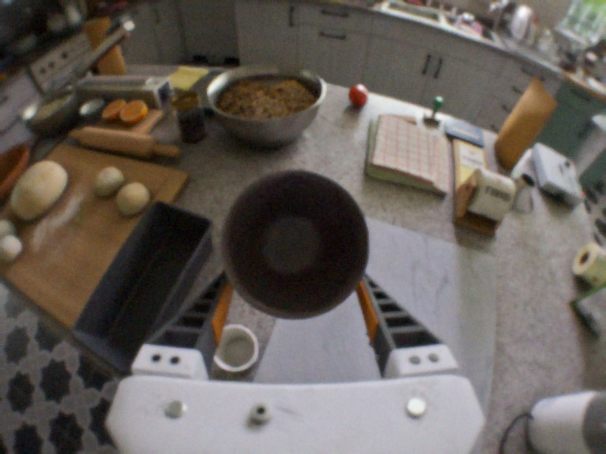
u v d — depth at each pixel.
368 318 0.130
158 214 0.471
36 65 1.190
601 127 1.140
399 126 0.666
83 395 1.030
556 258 0.499
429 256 0.496
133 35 1.904
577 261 0.475
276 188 0.160
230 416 0.066
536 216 0.562
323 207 0.179
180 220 0.473
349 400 0.072
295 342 0.412
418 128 0.667
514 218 0.556
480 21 1.579
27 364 1.057
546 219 0.559
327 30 1.647
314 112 0.567
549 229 0.543
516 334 0.412
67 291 0.414
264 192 0.157
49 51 1.278
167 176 0.563
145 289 0.448
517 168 0.653
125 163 0.587
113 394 1.058
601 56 1.076
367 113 0.733
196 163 0.612
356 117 0.719
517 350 0.396
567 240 0.527
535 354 0.388
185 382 0.076
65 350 1.138
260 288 0.164
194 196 0.560
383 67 1.744
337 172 0.604
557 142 1.676
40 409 0.944
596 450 0.190
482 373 0.377
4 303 1.223
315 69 1.929
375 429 0.063
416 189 0.587
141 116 0.655
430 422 0.063
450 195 0.582
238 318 0.431
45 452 0.831
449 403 0.068
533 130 0.524
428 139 0.647
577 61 1.365
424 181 0.571
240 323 0.427
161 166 0.607
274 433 0.062
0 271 0.419
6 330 1.136
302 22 1.646
